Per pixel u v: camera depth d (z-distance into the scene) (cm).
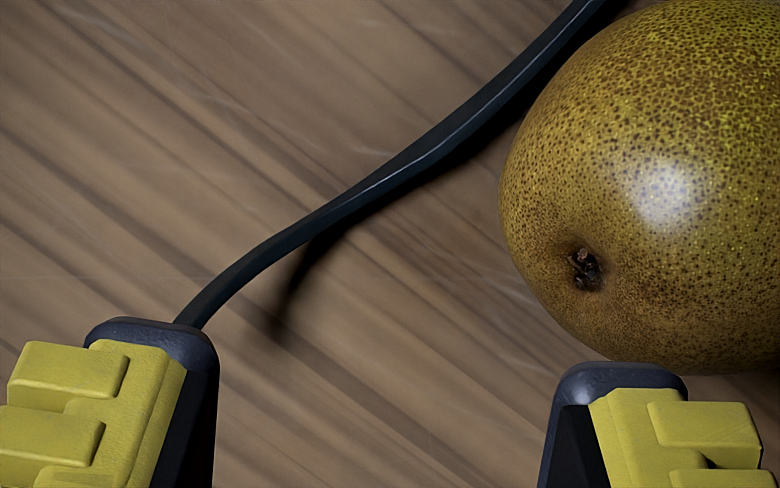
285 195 44.0
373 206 44.4
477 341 45.8
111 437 19.5
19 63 42.1
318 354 45.3
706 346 39.0
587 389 20.9
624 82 38.8
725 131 37.8
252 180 43.8
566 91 39.8
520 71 43.1
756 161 37.6
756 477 19.9
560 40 43.1
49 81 42.3
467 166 44.5
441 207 44.7
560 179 39.0
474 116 43.2
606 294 39.5
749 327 38.8
